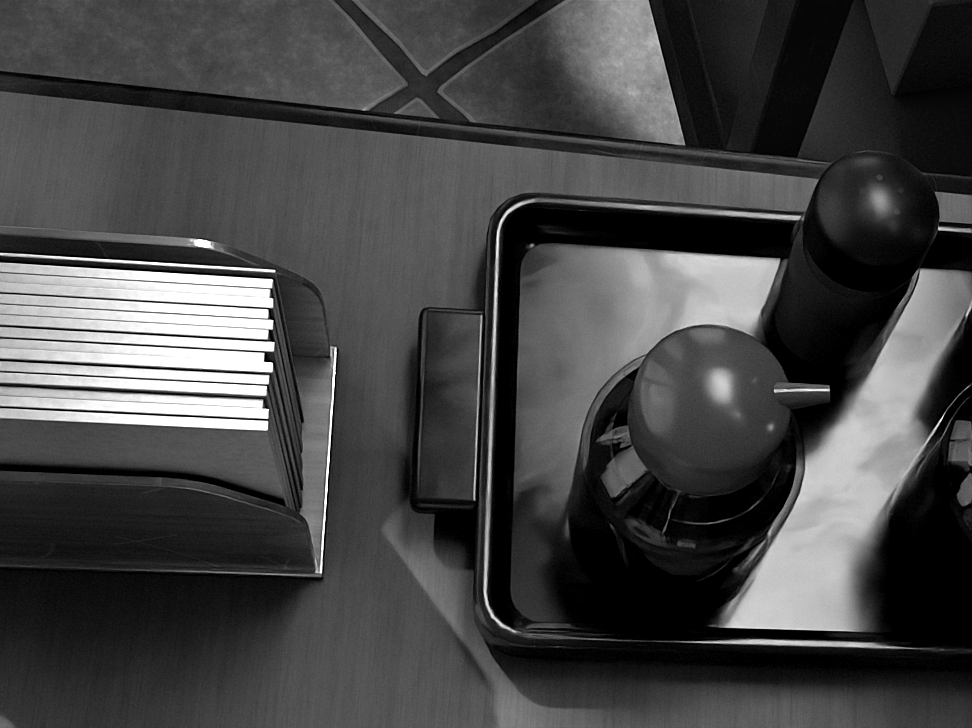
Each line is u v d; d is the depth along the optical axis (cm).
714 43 115.6
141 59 132.0
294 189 52.6
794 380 53.1
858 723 50.6
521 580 49.6
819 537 51.6
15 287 40.3
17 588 47.5
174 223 51.6
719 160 55.6
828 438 52.7
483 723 48.6
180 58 132.6
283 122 53.3
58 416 39.6
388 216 52.9
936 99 117.4
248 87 132.8
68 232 44.0
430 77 136.0
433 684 48.7
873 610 51.2
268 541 46.4
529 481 50.6
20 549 46.6
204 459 42.0
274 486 43.7
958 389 54.0
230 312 41.0
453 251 52.9
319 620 48.7
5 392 39.6
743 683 50.3
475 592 48.1
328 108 53.9
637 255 53.4
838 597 51.1
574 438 51.2
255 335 40.9
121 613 47.8
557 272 52.8
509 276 52.3
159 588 48.2
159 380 40.2
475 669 49.1
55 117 52.0
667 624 50.0
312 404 50.3
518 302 52.2
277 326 42.2
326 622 48.7
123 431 40.2
